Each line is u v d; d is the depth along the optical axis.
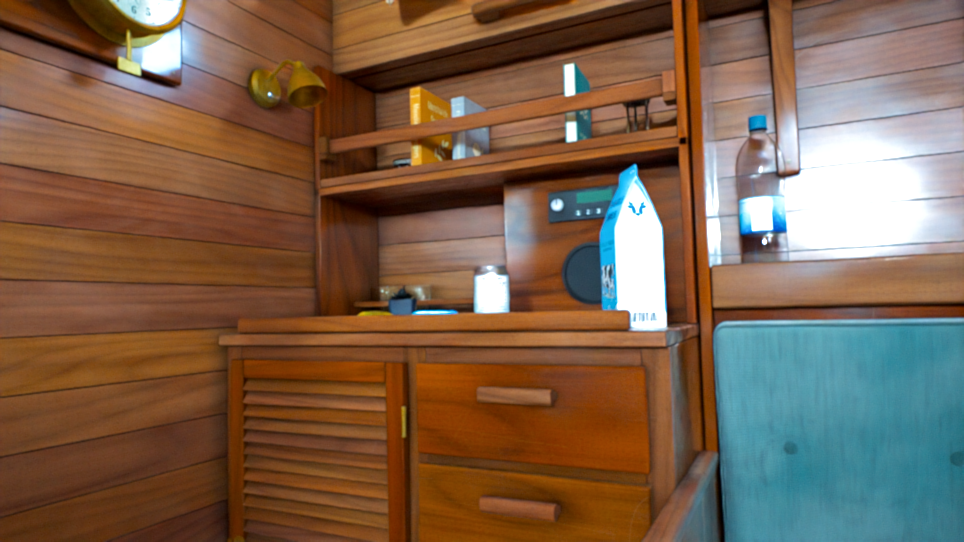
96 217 1.067
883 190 1.216
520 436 0.968
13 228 0.953
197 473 1.220
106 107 1.093
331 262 1.576
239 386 1.247
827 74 1.268
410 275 1.707
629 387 0.894
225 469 1.279
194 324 1.230
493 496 0.964
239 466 1.238
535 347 0.984
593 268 1.331
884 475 0.989
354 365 1.119
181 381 1.198
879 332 0.980
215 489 1.255
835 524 1.027
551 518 0.907
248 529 1.223
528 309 1.399
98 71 1.083
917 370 0.959
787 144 1.272
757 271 1.119
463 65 1.604
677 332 0.957
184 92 1.236
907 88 1.205
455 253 1.646
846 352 1.000
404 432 1.062
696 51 1.182
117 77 1.114
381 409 1.090
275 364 1.206
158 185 1.175
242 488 1.233
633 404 0.890
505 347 1.008
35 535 0.959
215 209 1.289
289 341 1.188
